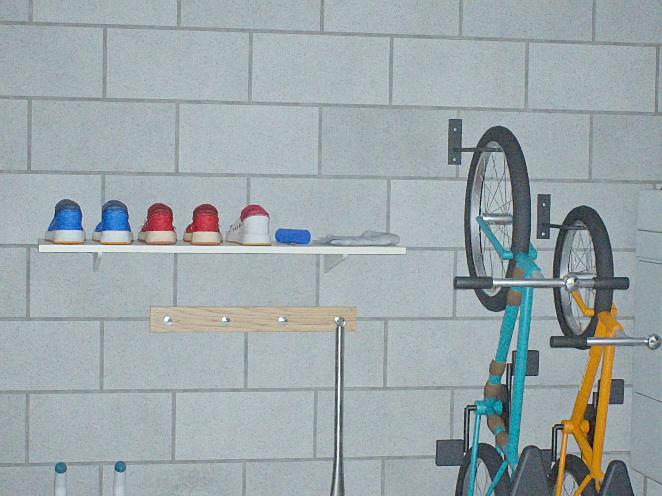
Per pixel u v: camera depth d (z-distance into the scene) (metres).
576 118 4.471
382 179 4.370
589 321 4.175
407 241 4.394
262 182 4.304
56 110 4.184
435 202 4.404
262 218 4.014
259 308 4.306
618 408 4.546
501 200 4.441
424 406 4.431
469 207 4.389
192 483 4.313
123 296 4.247
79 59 4.189
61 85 4.183
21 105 4.166
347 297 4.369
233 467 4.333
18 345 4.200
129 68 4.216
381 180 4.370
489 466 4.108
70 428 4.239
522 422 4.491
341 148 4.342
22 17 4.153
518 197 3.912
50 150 4.187
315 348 4.360
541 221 4.464
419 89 4.376
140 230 4.177
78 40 4.185
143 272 4.254
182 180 4.261
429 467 4.444
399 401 4.416
